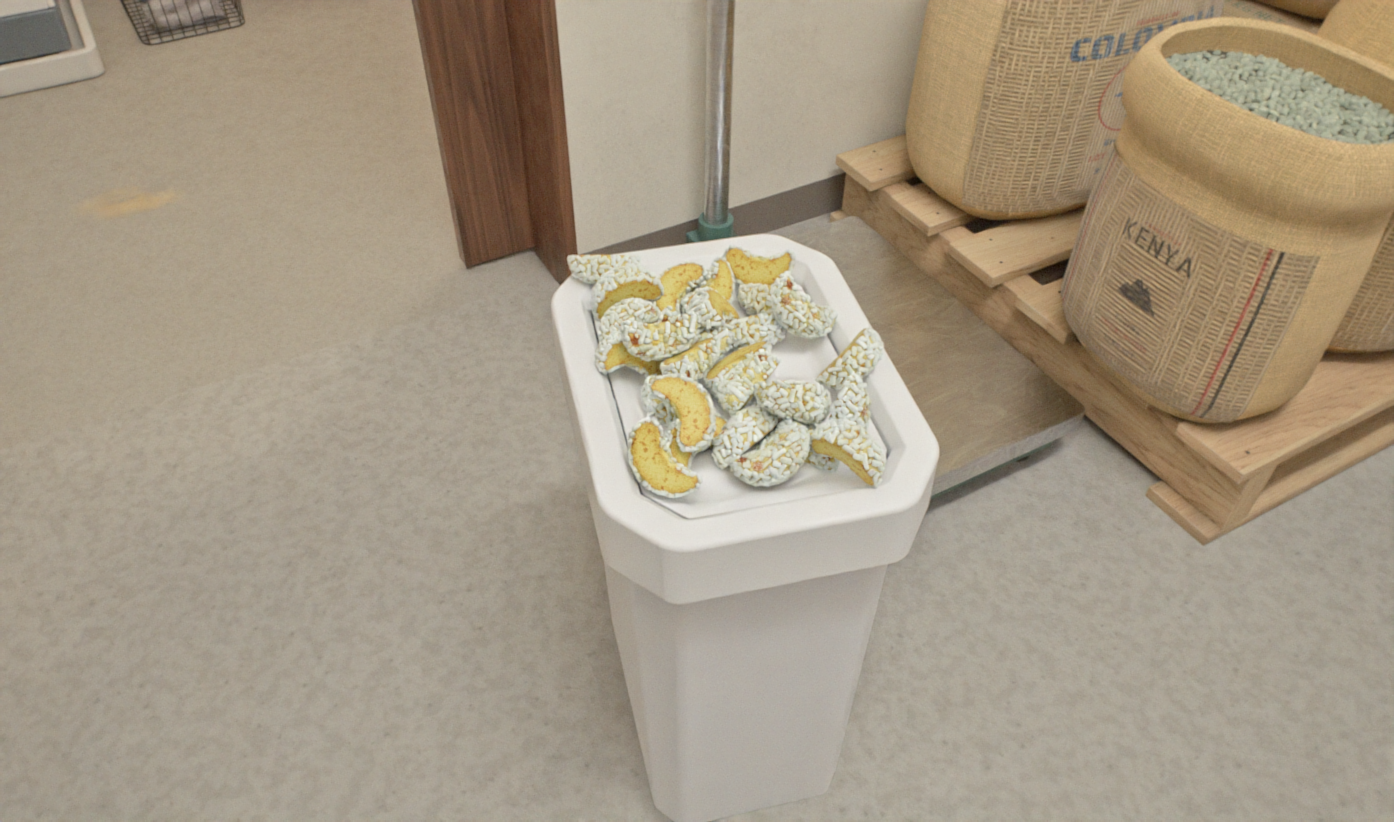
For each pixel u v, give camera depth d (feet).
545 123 4.656
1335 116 3.475
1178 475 4.217
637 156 4.934
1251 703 3.640
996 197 4.784
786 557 2.300
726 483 2.431
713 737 2.937
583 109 4.629
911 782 3.431
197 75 6.965
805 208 5.696
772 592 2.486
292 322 5.119
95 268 5.431
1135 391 4.128
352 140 6.364
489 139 4.989
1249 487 3.955
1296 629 3.858
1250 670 3.734
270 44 7.297
